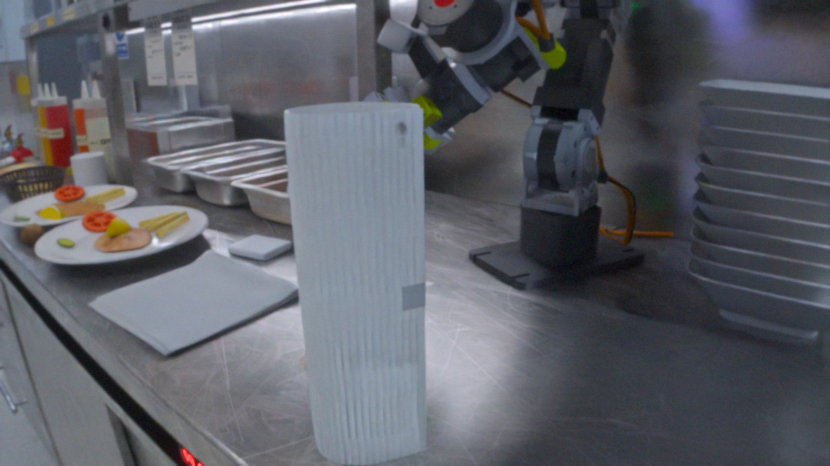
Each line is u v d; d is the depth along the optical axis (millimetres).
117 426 721
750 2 667
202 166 1089
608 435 399
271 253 763
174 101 1608
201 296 635
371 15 595
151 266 742
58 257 720
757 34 673
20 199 1127
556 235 684
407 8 1038
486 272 708
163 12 873
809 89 569
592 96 650
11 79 3119
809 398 420
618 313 589
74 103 1244
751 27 675
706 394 440
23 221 928
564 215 679
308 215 324
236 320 580
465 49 476
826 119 425
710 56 722
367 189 317
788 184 462
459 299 634
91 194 1090
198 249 806
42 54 2689
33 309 879
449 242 818
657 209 830
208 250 801
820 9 612
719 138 498
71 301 632
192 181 1125
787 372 460
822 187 442
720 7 694
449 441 401
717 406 423
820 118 428
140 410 574
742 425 397
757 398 428
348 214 320
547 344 532
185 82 915
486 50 471
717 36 708
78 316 594
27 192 1088
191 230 835
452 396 455
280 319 592
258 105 1422
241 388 467
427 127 537
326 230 323
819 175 448
